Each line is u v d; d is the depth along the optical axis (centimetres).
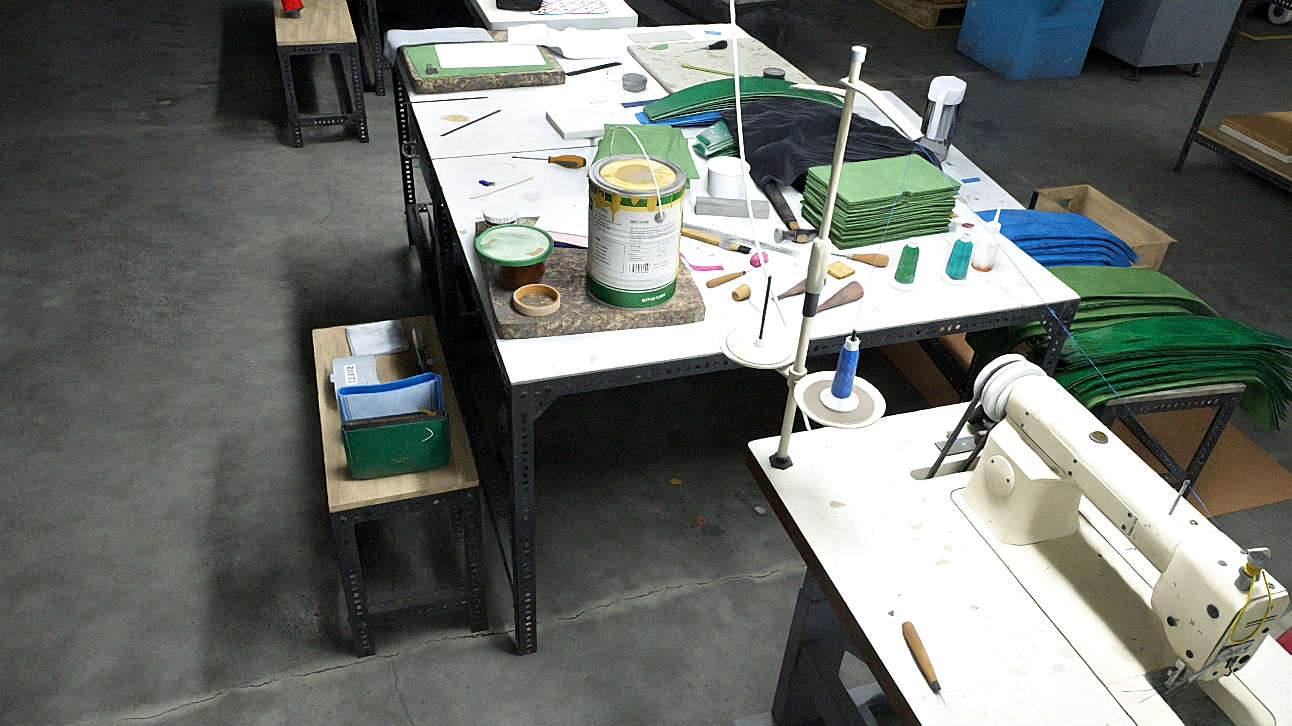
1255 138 419.1
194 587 221.7
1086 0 527.7
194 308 313.7
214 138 420.9
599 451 267.8
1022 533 140.9
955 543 141.1
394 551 233.9
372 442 183.5
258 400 277.5
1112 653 126.5
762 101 255.1
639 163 177.0
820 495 147.8
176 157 403.5
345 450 184.1
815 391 139.1
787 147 235.7
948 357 314.1
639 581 230.5
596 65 300.2
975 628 128.6
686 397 289.8
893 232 215.4
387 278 335.2
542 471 259.9
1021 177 434.8
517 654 211.7
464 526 195.5
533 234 185.9
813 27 603.7
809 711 194.1
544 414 279.6
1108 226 327.8
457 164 236.5
